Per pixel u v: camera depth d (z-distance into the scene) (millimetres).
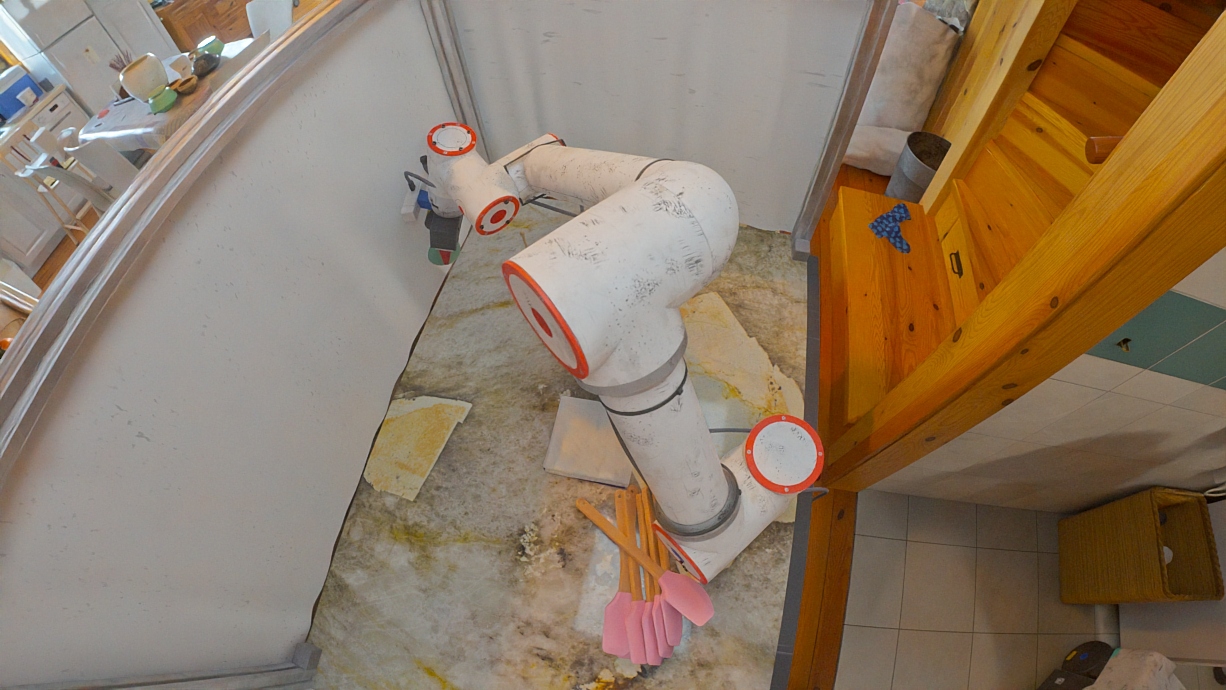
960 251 1533
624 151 1021
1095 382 655
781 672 651
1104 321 511
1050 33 995
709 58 780
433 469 854
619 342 377
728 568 747
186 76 1936
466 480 842
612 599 730
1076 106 1105
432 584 745
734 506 560
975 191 1528
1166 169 337
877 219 1774
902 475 1284
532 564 764
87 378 320
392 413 914
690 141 951
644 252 363
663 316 390
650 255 364
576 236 363
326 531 752
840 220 1825
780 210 1055
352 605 720
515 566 762
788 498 632
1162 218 353
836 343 1686
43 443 275
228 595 517
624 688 652
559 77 886
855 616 1258
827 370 1700
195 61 1811
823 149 861
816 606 1288
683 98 866
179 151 355
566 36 801
